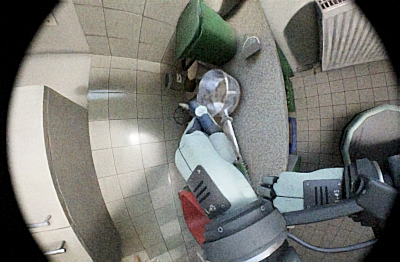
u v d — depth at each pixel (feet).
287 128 0.775
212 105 1.411
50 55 0.690
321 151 2.164
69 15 0.432
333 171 0.239
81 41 0.830
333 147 1.907
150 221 1.779
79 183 0.796
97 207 1.036
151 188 1.847
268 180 0.427
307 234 2.270
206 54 0.948
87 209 0.796
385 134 0.702
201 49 0.858
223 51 0.927
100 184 1.307
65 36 0.620
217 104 1.355
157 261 1.652
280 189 0.343
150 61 1.786
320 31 0.817
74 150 0.816
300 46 1.408
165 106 2.030
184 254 2.213
